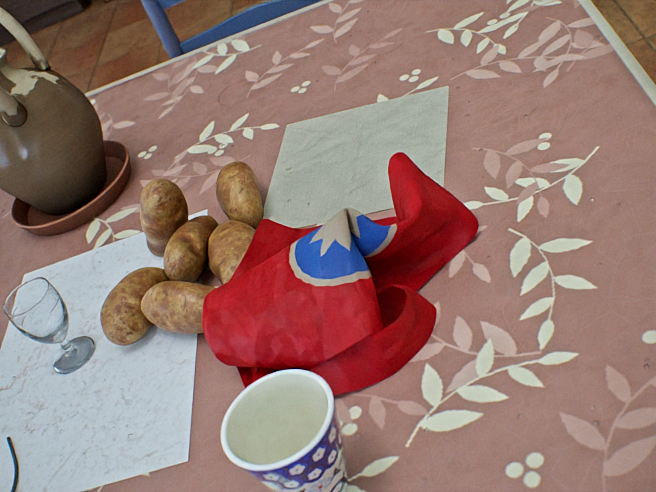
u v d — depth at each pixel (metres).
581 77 0.980
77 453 0.822
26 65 4.044
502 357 0.724
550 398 0.676
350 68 1.204
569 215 0.823
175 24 3.715
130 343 0.895
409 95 1.092
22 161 1.076
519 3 1.165
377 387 0.750
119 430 0.825
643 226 0.774
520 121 0.965
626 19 2.455
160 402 0.834
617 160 0.852
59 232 1.148
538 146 0.920
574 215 0.820
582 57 1.008
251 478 0.724
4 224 1.233
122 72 3.526
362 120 1.087
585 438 0.637
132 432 0.816
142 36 3.754
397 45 1.205
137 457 0.789
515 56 1.071
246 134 1.170
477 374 0.720
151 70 1.440
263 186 1.057
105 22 4.083
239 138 1.169
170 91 1.363
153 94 1.377
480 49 1.115
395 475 0.675
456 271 0.823
